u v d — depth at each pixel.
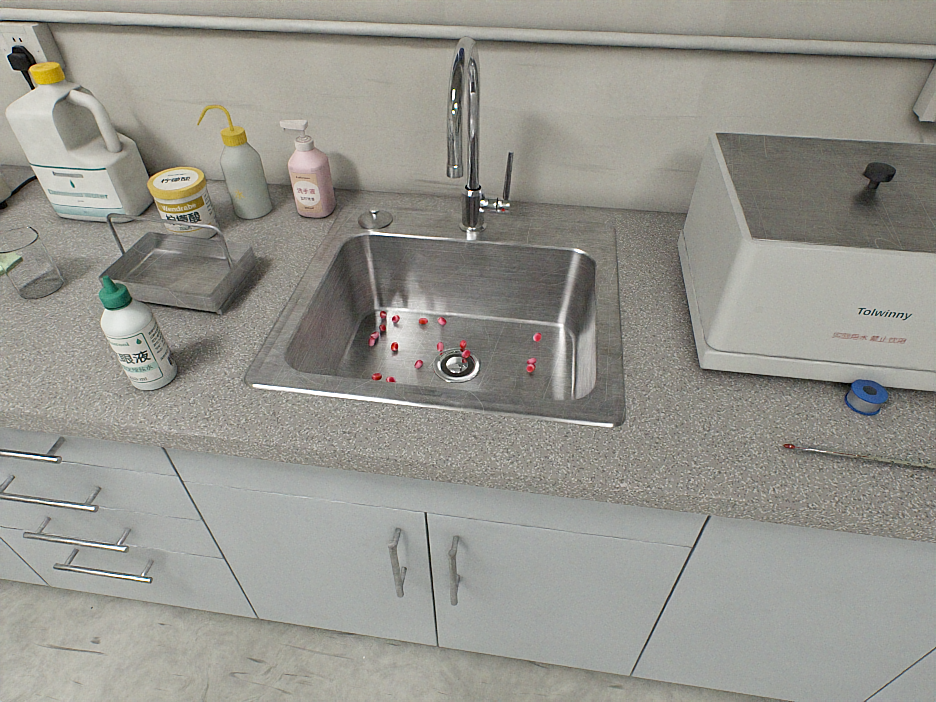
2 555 1.286
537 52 1.040
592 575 0.974
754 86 1.025
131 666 1.388
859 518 0.712
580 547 0.922
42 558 1.265
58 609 1.484
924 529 0.708
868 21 0.938
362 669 1.381
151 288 0.955
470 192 1.096
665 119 1.083
